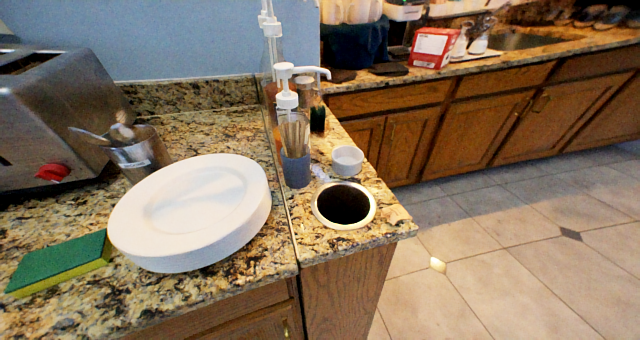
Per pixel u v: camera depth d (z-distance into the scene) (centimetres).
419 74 106.1
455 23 162.9
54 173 46.1
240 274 37.1
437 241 141.0
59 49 55.3
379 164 138.8
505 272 128.8
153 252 33.3
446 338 107.0
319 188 50.9
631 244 144.5
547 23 164.5
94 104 54.2
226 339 51.0
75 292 36.6
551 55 120.6
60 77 47.9
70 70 50.7
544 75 130.4
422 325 109.9
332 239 41.4
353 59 109.3
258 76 78.1
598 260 136.4
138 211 39.6
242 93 80.1
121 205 40.2
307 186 51.6
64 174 46.8
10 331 34.0
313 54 81.7
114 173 56.0
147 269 36.2
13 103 39.8
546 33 153.5
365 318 66.8
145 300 35.1
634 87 156.1
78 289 36.9
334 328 64.1
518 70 123.2
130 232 36.3
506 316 114.2
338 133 68.8
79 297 36.1
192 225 38.2
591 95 151.0
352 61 110.1
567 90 142.6
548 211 159.7
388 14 117.2
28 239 43.7
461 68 110.3
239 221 36.7
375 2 106.2
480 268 129.8
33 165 45.8
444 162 155.4
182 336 44.3
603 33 137.8
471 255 135.0
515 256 135.6
